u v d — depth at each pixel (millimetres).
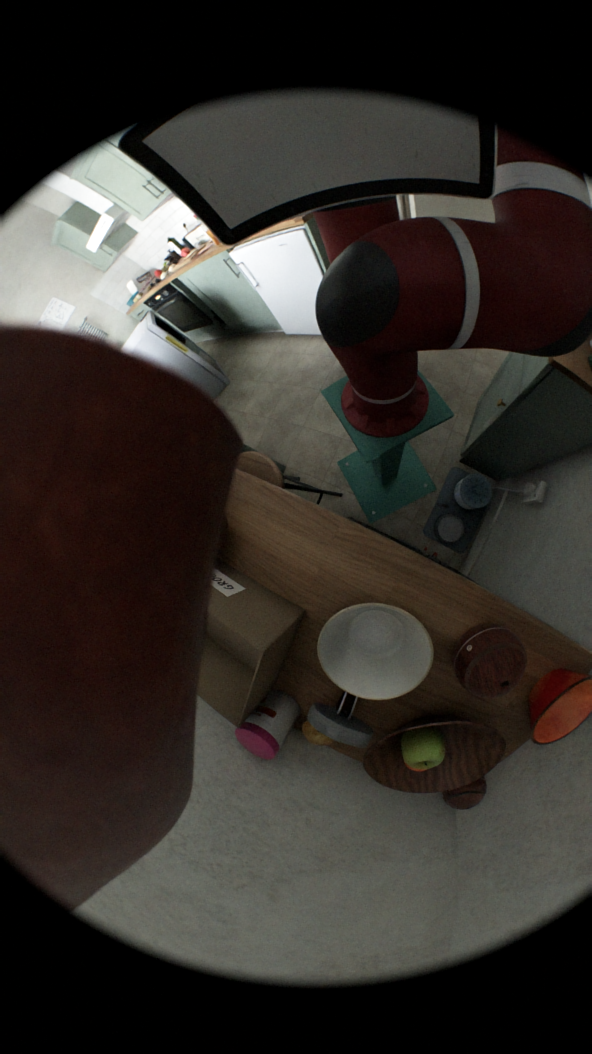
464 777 177
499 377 543
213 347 1558
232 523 368
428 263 56
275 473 612
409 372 258
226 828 114
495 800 127
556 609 309
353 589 297
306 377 1237
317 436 1238
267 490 337
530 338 76
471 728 208
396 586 275
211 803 147
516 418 433
